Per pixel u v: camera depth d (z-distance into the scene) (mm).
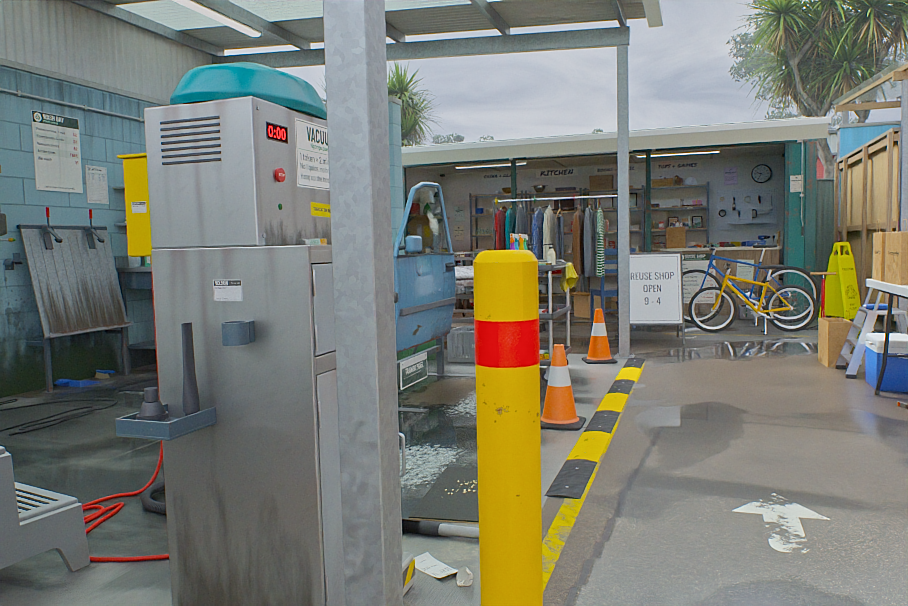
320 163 1858
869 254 8417
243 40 7093
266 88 1660
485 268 1194
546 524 2524
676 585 2049
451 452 3439
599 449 3416
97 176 5822
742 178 11325
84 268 5570
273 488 1638
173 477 1733
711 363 5760
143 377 5735
